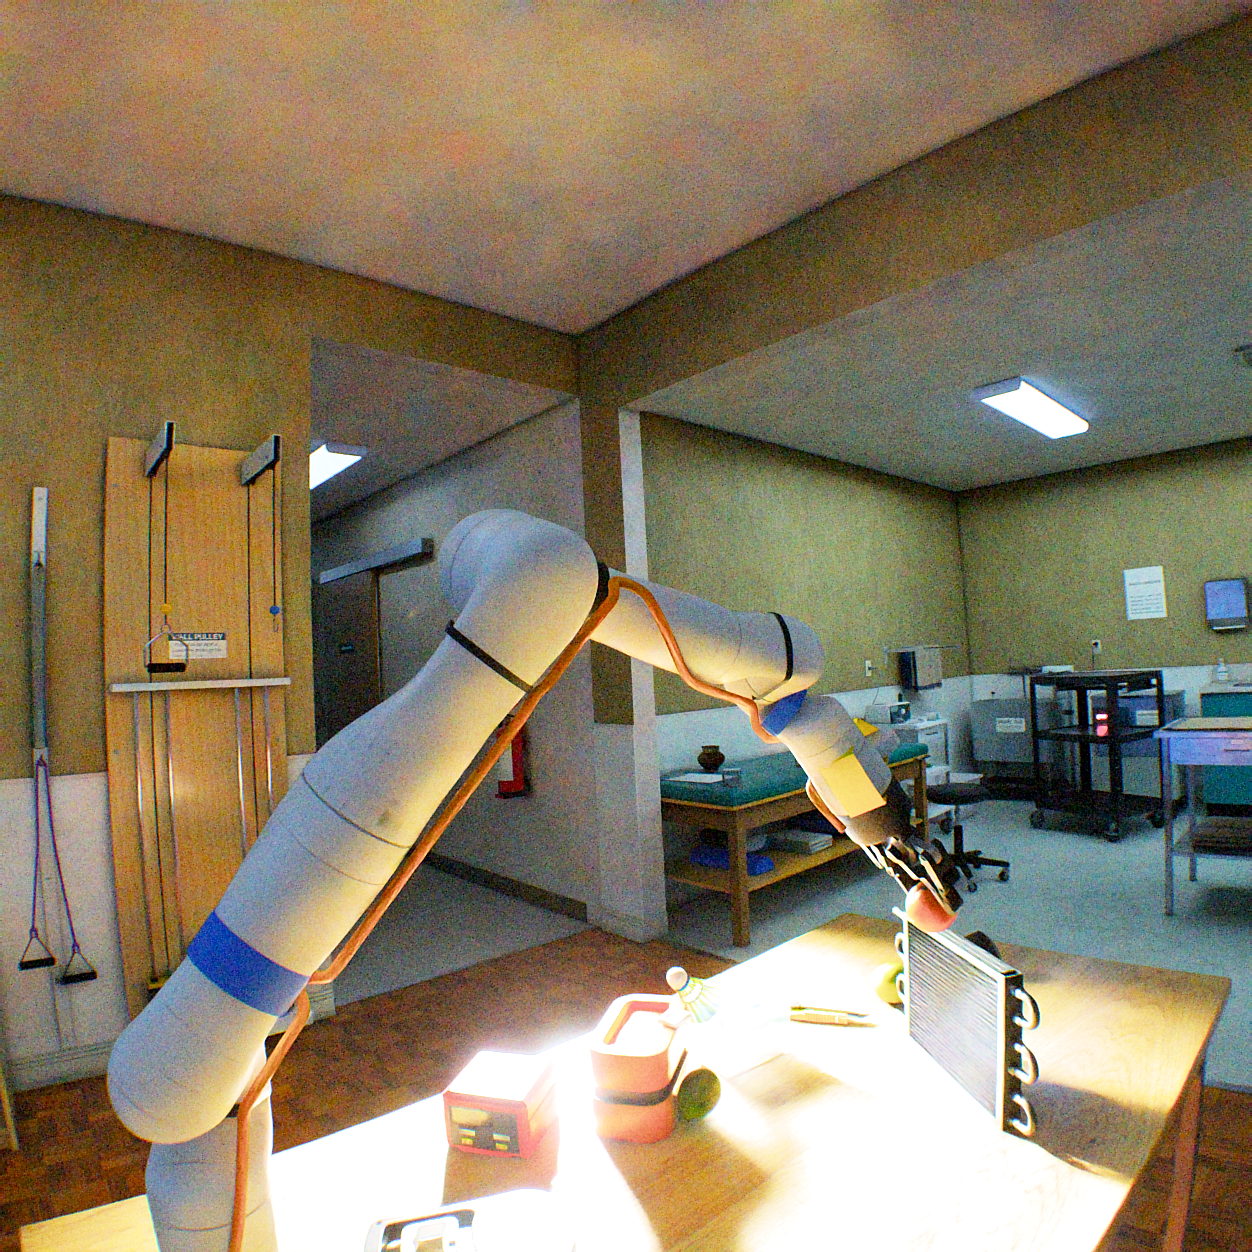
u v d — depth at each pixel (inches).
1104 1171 26.78
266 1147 19.87
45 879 86.93
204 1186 17.89
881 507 233.85
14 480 89.31
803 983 49.77
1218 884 137.41
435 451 189.50
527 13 72.54
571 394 154.81
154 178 91.99
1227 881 138.20
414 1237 25.41
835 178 104.56
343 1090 88.61
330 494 226.97
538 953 136.09
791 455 203.80
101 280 97.58
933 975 37.99
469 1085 33.63
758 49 79.21
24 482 90.14
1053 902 141.47
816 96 87.19
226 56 73.11
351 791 18.82
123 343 99.46
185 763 99.75
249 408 111.33
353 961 133.34
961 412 176.90
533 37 76.04
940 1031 37.12
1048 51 77.51
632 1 71.75
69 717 91.89
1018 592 254.25
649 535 165.65
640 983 120.78
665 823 161.18
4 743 86.27
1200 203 77.07
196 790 100.35
